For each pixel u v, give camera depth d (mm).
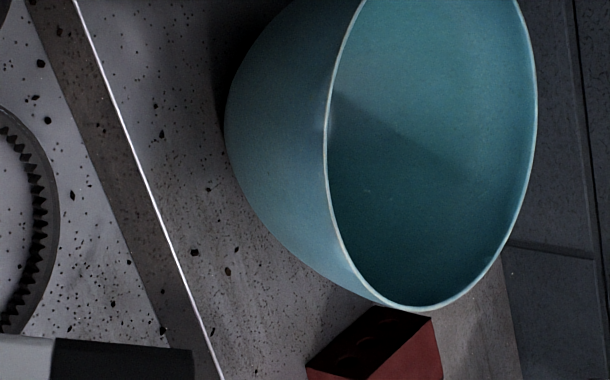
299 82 446
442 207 591
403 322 656
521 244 786
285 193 468
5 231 468
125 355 67
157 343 551
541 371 858
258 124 474
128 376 65
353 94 599
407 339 637
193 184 545
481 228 575
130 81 501
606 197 706
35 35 457
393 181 604
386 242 585
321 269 497
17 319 469
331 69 433
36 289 473
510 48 551
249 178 498
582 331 798
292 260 616
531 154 567
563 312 799
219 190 560
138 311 536
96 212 503
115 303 524
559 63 668
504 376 837
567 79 671
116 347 68
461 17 549
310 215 461
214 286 573
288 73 454
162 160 526
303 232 475
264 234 593
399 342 637
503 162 578
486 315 795
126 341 534
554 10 647
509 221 567
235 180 567
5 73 451
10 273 474
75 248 498
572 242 751
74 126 483
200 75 532
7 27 446
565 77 671
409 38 571
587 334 796
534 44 672
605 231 724
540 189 741
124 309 529
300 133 446
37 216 470
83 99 485
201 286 565
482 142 584
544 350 840
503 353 828
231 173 564
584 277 763
